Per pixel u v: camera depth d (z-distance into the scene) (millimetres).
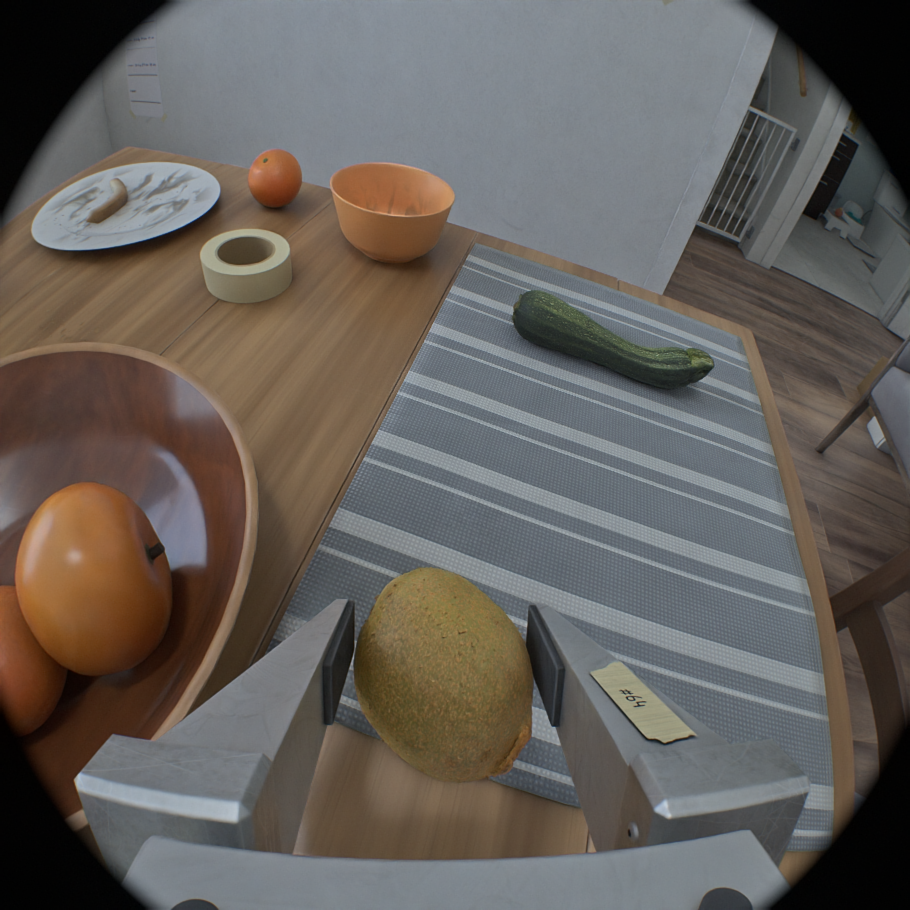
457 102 1393
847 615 476
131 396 226
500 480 289
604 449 323
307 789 84
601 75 1234
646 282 1612
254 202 467
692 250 2608
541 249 1655
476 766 106
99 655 143
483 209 1614
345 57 1371
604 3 1102
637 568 267
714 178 1318
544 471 301
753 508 312
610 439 331
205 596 190
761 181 2691
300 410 299
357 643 123
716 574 273
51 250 366
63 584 132
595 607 247
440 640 110
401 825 174
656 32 1114
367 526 251
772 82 2739
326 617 117
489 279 436
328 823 170
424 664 108
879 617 434
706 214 2792
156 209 423
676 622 249
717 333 458
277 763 66
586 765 84
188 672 153
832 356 2168
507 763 111
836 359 2159
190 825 51
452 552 251
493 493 282
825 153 2170
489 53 1273
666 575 267
